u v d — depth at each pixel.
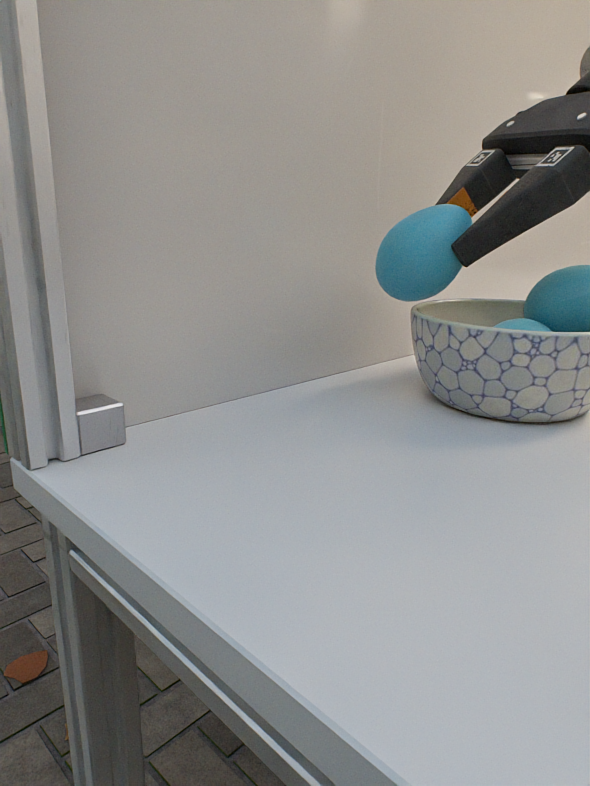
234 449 0.349
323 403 0.438
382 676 0.179
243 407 0.425
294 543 0.250
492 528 0.266
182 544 0.248
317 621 0.202
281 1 0.391
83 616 0.338
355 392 0.468
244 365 0.443
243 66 0.382
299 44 0.410
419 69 0.507
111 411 0.340
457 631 0.199
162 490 0.295
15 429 0.320
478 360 0.383
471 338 0.381
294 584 0.222
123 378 0.372
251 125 0.397
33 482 0.309
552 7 0.641
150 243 0.364
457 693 0.173
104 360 0.360
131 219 0.351
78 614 0.335
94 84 0.318
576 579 0.229
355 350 0.534
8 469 2.128
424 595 0.218
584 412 0.405
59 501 0.286
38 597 1.430
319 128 0.441
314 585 0.222
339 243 0.486
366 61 0.460
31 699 1.129
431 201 0.564
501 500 0.293
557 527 0.268
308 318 0.480
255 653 0.187
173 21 0.342
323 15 0.419
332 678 0.178
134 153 0.343
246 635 0.195
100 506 0.278
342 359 0.524
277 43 0.397
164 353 0.390
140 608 0.274
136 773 0.397
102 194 0.336
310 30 0.414
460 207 0.405
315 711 0.167
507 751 0.154
